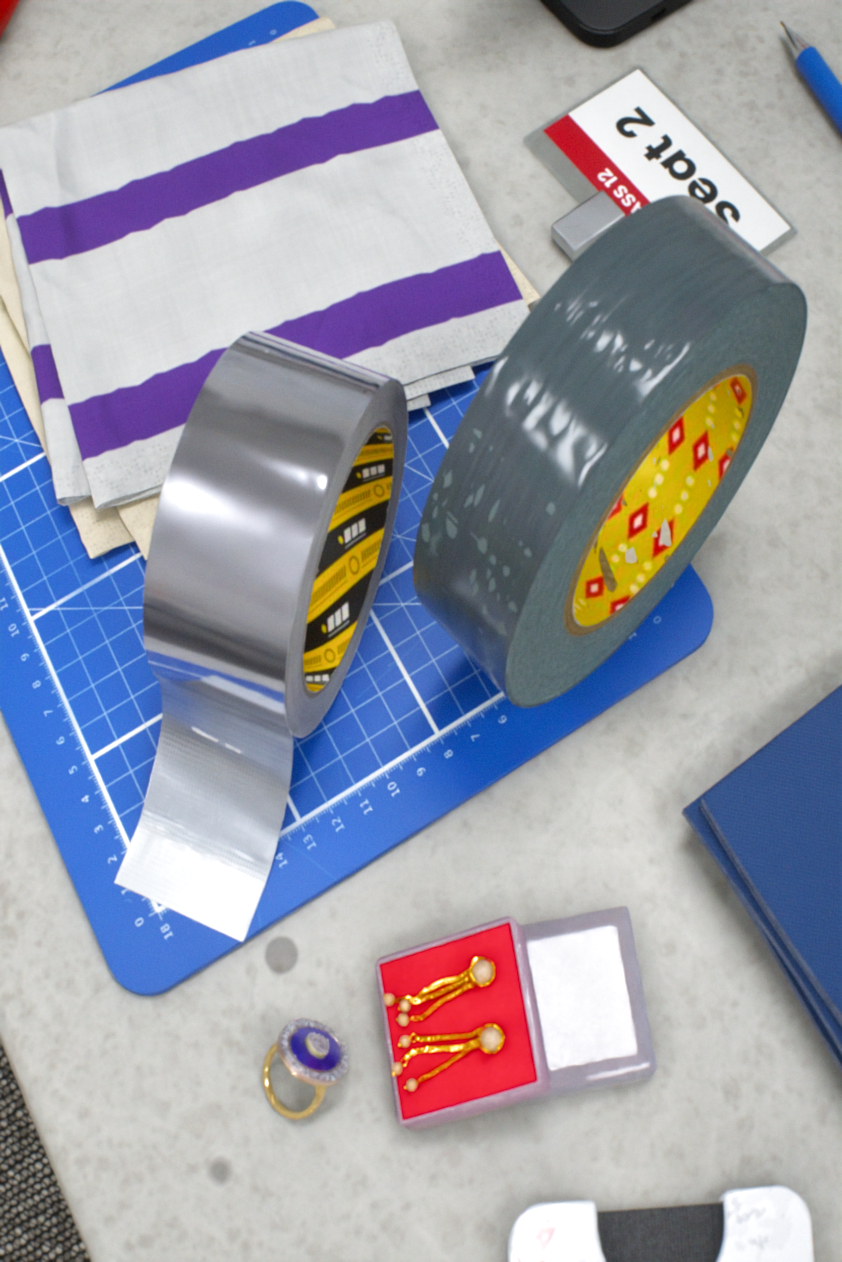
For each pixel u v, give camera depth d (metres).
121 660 0.489
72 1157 0.431
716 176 0.553
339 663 0.467
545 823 0.462
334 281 0.532
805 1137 0.418
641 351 0.363
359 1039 0.440
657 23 0.590
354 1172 0.425
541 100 0.576
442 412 0.517
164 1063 0.441
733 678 0.476
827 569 0.488
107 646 0.491
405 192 0.550
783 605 0.484
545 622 0.405
